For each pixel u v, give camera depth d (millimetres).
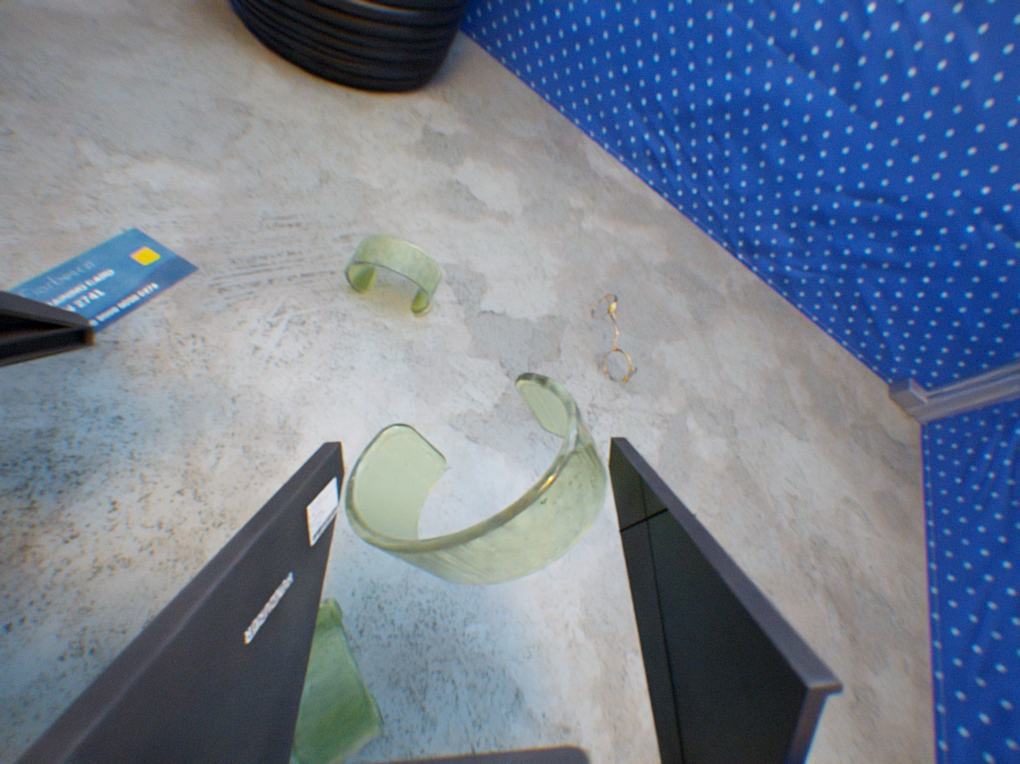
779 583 344
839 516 408
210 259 290
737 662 57
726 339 473
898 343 521
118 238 272
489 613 253
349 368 291
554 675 251
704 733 66
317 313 301
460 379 320
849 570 380
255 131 357
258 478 241
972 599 372
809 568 364
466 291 363
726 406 420
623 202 524
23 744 168
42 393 222
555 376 356
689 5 423
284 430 258
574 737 240
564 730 240
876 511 433
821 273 518
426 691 225
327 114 399
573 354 376
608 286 438
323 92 411
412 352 316
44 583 191
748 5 400
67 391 226
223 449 241
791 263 530
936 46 353
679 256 516
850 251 486
